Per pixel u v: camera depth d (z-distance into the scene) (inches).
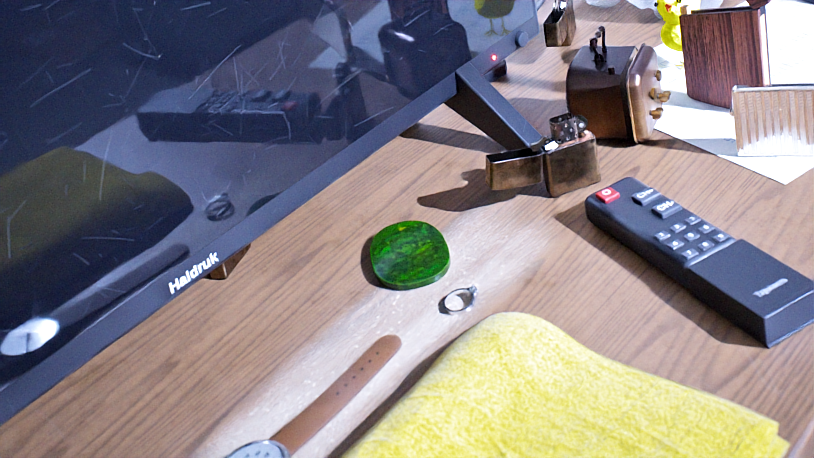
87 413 26.02
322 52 28.94
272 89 27.81
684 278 26.03
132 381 26.73
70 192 23.92
